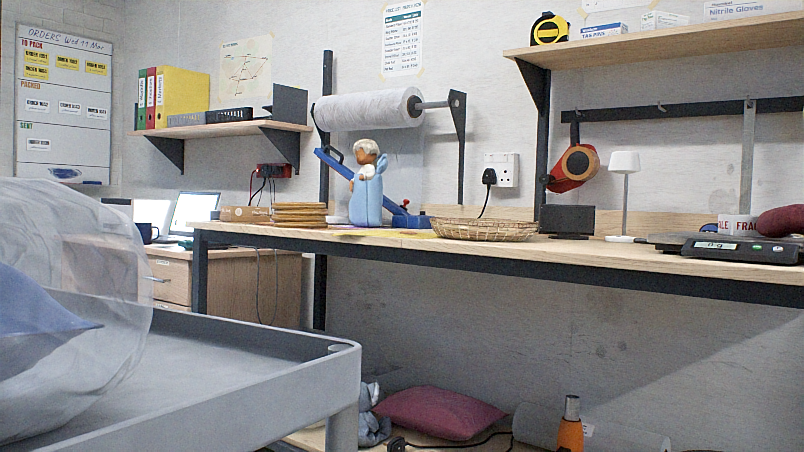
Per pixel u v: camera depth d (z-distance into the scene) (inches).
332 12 109.03
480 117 90.48
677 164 73.64
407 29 98.63
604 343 79.31
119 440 10.18
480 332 90.77
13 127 135.67
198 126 115.56
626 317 77.54
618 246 62.56
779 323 67.19
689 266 46.54
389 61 100.98
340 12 107.82
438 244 60.84
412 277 98.48
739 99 69.45
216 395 12.00
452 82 93.46
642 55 72.25
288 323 109.21
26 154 137.69
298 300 110.78
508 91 87.59
